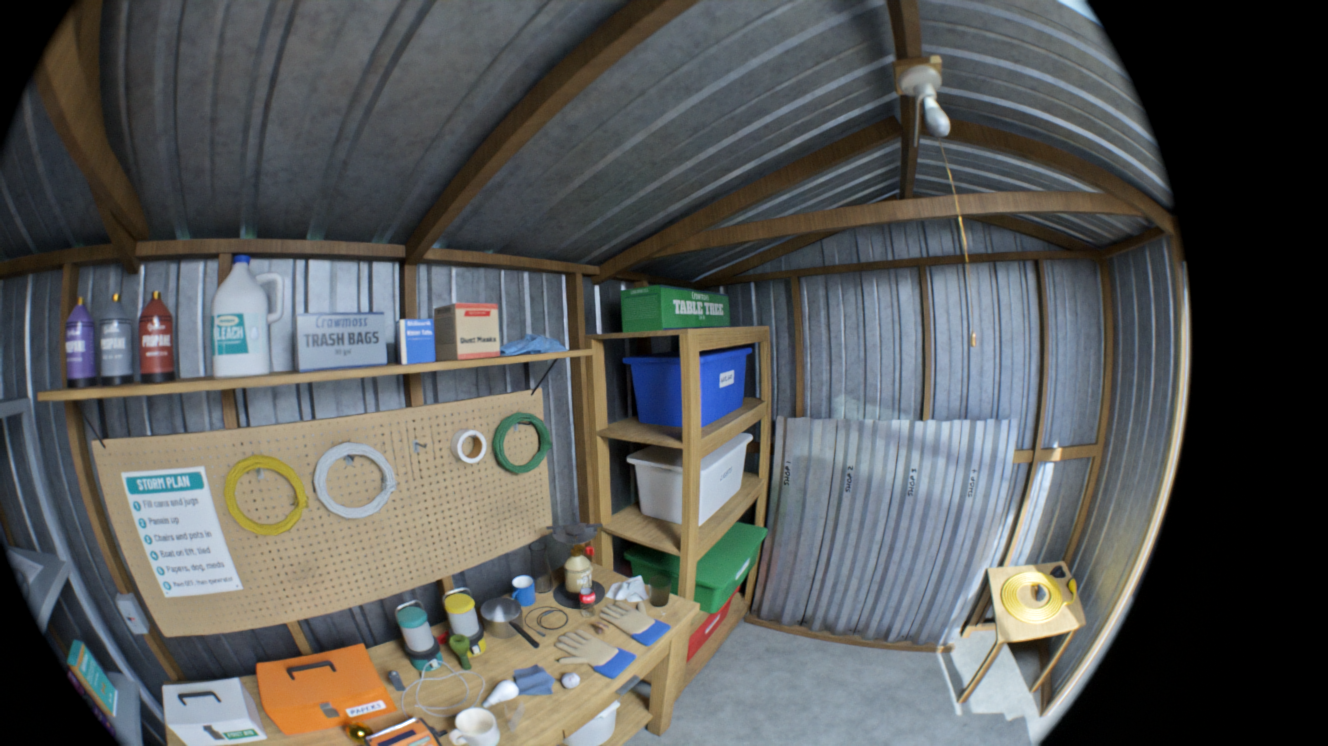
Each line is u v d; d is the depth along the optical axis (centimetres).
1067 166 31.5
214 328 54.6
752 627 175.7
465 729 56.4
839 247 169.9
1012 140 47.2
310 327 71.4
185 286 62.3
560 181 99.6
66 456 25.7
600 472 158.0
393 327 109.0
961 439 117.4
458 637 85.4
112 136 21.4
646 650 90.1
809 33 52.9
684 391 127.4
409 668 78.2
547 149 84.4
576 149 87.1
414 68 50.3
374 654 81.0
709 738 99.5
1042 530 70.9
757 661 145.3
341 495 93.1
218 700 29.7
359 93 51.8
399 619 79.6
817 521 168.9
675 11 42.1
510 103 66.3
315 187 69.6
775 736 89.2
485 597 125.0
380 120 59.3
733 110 79.9
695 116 81.0
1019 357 97.8
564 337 161.9
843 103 76.4
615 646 93.4
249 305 60.0
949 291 127.7
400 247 104.3
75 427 29.0
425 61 49.7
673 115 80.2
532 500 133.8
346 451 86.3
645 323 153.1
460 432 111.6
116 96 16.1
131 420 47.7
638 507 174.8
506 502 125.6
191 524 52.7
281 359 83.7
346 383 97.6
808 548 167.6
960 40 33.3
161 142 33.1
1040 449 80.7
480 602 123.1
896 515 137.3
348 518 86.6
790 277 188.8
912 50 38.1
